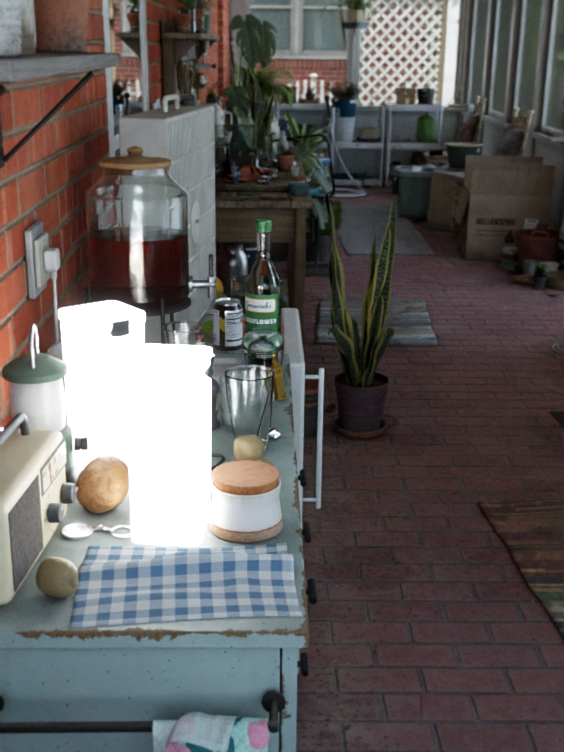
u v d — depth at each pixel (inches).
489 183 284.54
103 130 102.01
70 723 43.90
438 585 115.75
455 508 135.09
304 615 46.11
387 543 125.31
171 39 155.18
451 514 133.34
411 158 453.84
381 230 336.02
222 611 46.24
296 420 87.93
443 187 335.98
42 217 73.71
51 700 46.11
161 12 156.51
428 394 179.12
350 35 437.16
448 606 111.54
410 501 137.03
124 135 80.06
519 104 356.52
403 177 355.86
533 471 147.29
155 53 148.22
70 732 43.86
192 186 89.99
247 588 48.09
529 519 131.63
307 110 445.51
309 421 158.15
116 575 48.82
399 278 268.52
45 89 74.75
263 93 409.76
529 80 343.42
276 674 45.90
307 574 117.77
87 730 43.80
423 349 205.77
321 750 88.64
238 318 86.49
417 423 165.34
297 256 165.99
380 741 89.89
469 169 302.29
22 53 49.97
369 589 114.73
